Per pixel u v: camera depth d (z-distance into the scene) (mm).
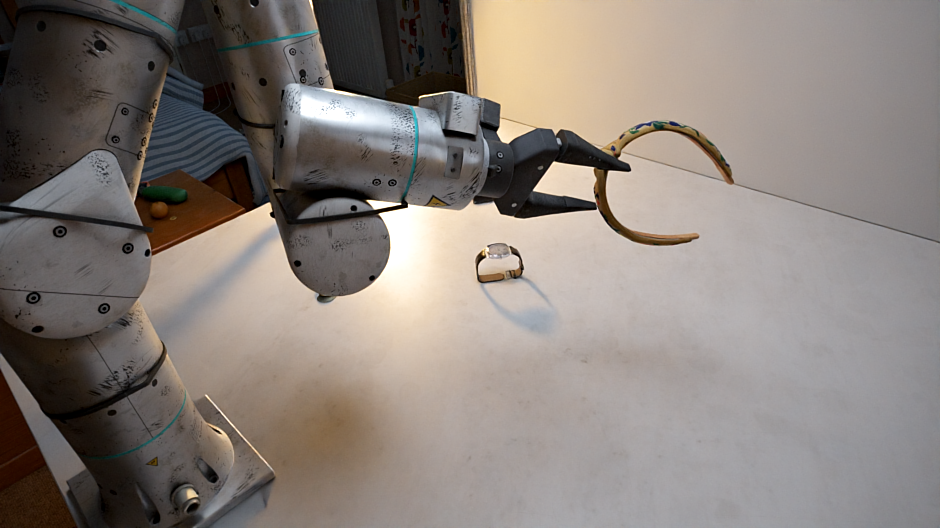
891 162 1012
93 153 450
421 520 676
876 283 944
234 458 750
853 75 992
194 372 906
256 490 724
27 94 429
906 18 907
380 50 3301
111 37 438
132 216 481
